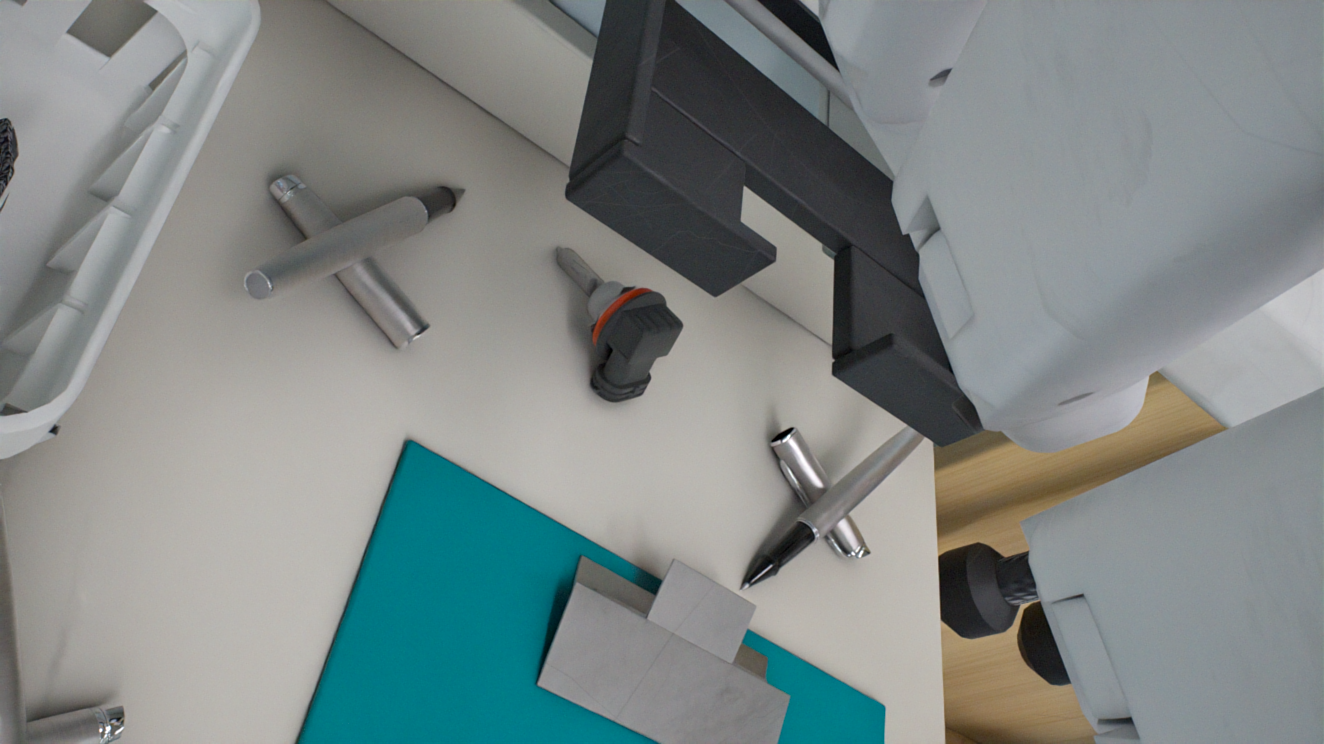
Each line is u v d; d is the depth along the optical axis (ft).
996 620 1.864
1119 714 0.173
